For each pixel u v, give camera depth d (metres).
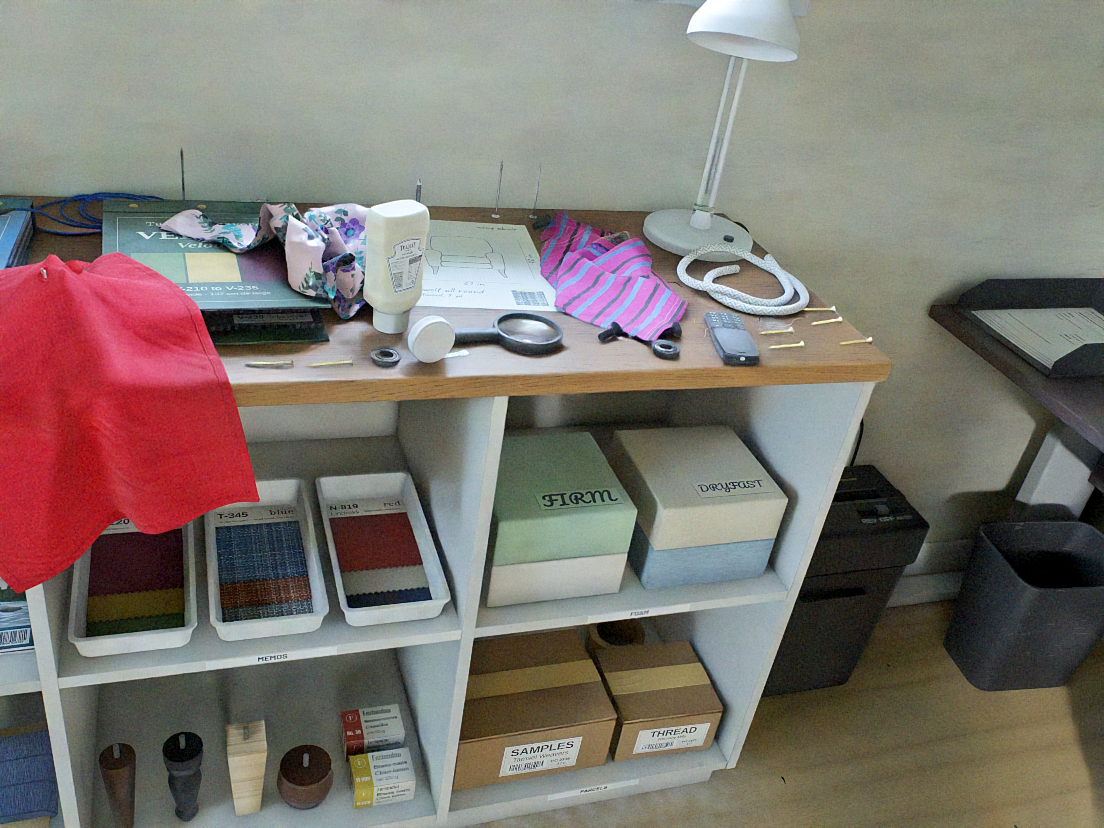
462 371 1.121
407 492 1.555
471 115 1.483
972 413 2.184
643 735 1.680
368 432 1.707
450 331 1.118
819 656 1.982
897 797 1.851
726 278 1.458
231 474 1.082
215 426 1.045
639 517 1.487
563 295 1.296
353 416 1.680
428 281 1.302
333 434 1.688
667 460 1.511
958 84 1.715
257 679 1.734
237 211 1.288
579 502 1.385
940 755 1.953
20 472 1.001
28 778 1.481
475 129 1.497
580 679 1.681
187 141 1.380
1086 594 1.970
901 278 1.912
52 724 1.228
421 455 1.550
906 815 1.820
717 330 1.271
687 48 1.530
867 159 1.741
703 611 1.794
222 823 1.497
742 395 1.633
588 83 1.512
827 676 2.033
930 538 2.379
